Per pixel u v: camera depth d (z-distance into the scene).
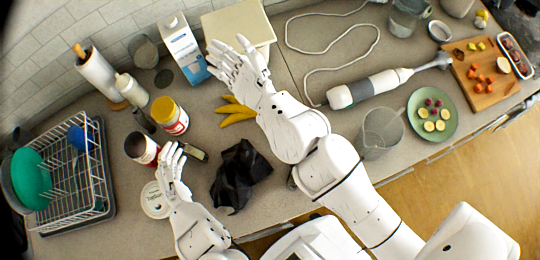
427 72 0.827
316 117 0.517
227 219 0.667
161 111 0.645
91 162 0.701
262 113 0.500
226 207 0.678
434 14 0.922
